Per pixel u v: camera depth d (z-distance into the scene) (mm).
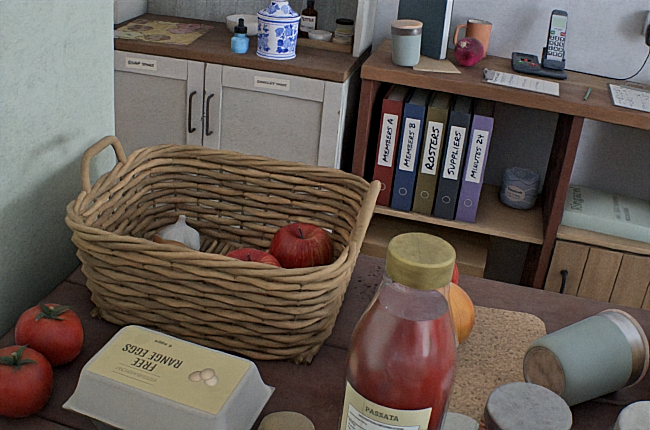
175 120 2051
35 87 743
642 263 1910
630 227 1949
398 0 2151
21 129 733
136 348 606
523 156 2252
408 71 1861
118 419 564
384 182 2040
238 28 1924
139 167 866
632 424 490
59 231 849
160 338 623
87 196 749
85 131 867
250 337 708
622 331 680
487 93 1820
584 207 2016
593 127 2159
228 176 891
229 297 683
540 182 2272
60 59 780
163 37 2037
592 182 2229
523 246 2375
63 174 835
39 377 598
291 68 1892
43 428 597
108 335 729
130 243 672
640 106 1800
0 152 704
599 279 1961
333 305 710
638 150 2151
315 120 1949
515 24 2094
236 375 589
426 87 1852
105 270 703
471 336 784
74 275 822
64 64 790
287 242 800
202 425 543
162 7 2314
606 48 2054
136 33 2059
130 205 855
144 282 700
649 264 1906
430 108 1921
